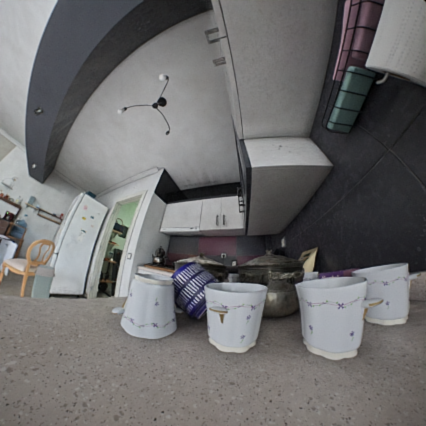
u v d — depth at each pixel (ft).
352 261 0.577
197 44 1.221
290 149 1.007
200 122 3.724
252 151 1.143
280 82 0.580
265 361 0.183
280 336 0.298
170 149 4.982
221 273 0.852
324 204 1.015
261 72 0.542
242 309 0.294
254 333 0.277
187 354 0.228
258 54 0.401
